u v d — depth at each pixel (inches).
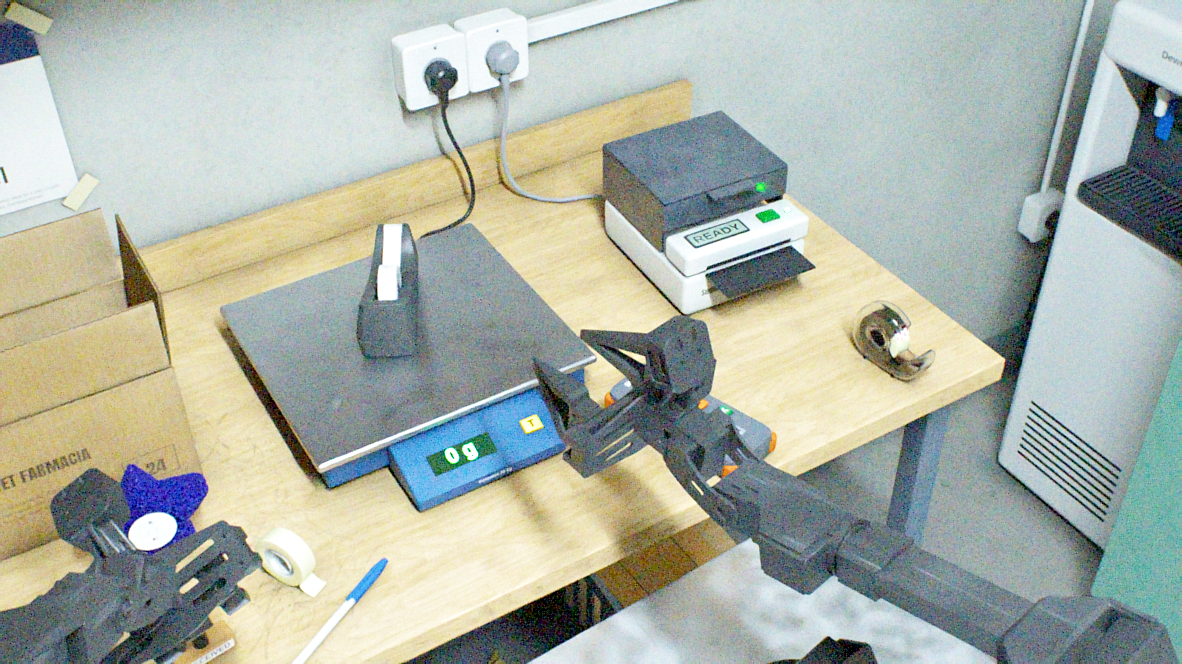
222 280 62.96
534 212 67.15
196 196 61.25
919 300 61.04
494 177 68.90
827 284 62.09
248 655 45.85
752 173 59.89
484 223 66.44
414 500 50.69
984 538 95.41
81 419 47.73
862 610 50.42
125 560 36.10
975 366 57.34
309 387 53.56
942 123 87.53
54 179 57.02
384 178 65.46
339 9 59.90
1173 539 78.48
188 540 38.77
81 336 45.54
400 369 54.36
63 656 32.36
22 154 55.66
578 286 62.22
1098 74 79.72
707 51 73.06
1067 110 93.34
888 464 101.42
